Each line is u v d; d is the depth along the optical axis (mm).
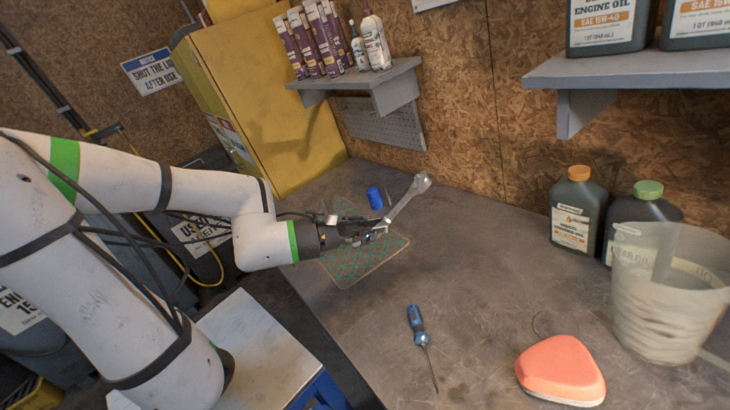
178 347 473
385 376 662
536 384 521
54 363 2044
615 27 442
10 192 335
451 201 1081
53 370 2053
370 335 755
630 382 521
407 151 1267
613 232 633
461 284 789
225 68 1291
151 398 465
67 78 2209
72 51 2184
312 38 1110
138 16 2316
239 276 2714
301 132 1549
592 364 509
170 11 2406
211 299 2578
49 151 480
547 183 829
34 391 2058
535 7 628
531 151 814
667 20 397
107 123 2398
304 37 1094
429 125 1075
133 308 437
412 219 1070
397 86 960
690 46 391
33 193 353
